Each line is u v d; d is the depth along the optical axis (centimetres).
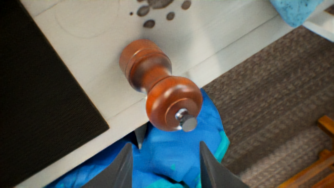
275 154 205.6
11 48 32.8
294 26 43.5
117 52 37.9
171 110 31.1
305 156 221.5
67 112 39.2
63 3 32.7
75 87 37.9
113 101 41.3
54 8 32.7
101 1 34.1
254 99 170.5
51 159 41.9
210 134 49.4
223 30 42.3
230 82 157.5
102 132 42.9
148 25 37.6
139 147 51.7
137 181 45.4
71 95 38.3
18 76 34.6
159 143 48.5
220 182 16.2
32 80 35.4
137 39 38.1
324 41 168.6
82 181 45.4
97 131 42.4
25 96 36.1
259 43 45.9
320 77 182.7
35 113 37.6
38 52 34.1
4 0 30.4
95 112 40.8
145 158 49.8
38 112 37.7
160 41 39.4
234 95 163.4
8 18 31.3
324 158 203.4
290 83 175.3
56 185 45.9
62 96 37.8
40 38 33.4
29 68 34.6
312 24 54.2
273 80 168.6
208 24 40.9
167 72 35.1
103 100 40.6
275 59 161.2
